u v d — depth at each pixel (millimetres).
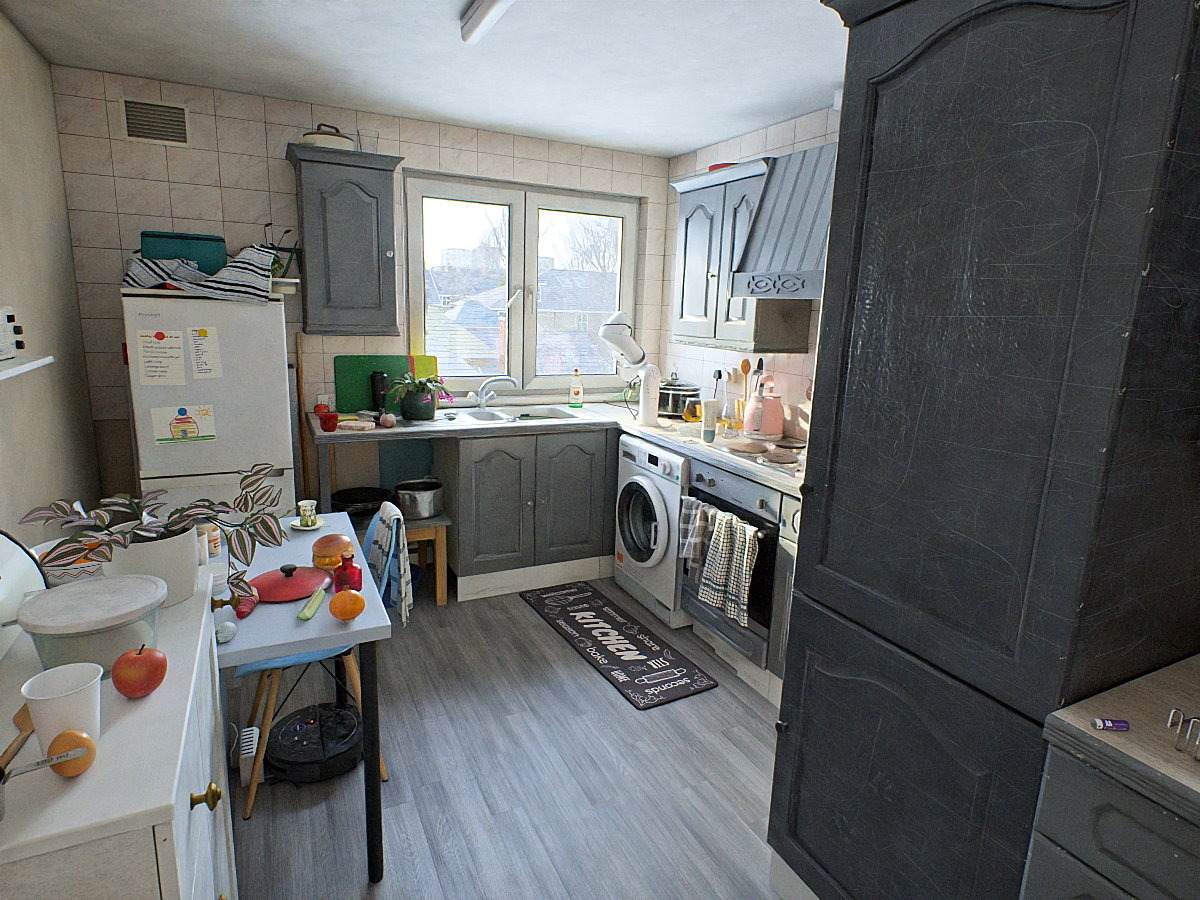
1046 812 1075
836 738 1513
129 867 746
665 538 3145
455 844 1898
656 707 2582
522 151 3680
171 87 2942
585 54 2422
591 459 3578
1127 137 943
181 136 2996
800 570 1585
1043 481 1084
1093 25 975
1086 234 1006
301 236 3059
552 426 3410
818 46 2269
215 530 1963
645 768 2239
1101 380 991
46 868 709
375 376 3428
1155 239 937
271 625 1579
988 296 1137
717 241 3187
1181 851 917
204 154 3043
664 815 2035
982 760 1197
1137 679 1167
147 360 2566
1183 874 914
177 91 2954
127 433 3128
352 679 2103
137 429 2600
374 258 3157
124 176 2930
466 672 2774
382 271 3180
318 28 2277
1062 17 1016
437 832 1938
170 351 2594
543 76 2676
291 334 3347
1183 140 917
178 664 1028
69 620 942
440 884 1767
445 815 2003
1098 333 991
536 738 2372
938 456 1240
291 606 1678
